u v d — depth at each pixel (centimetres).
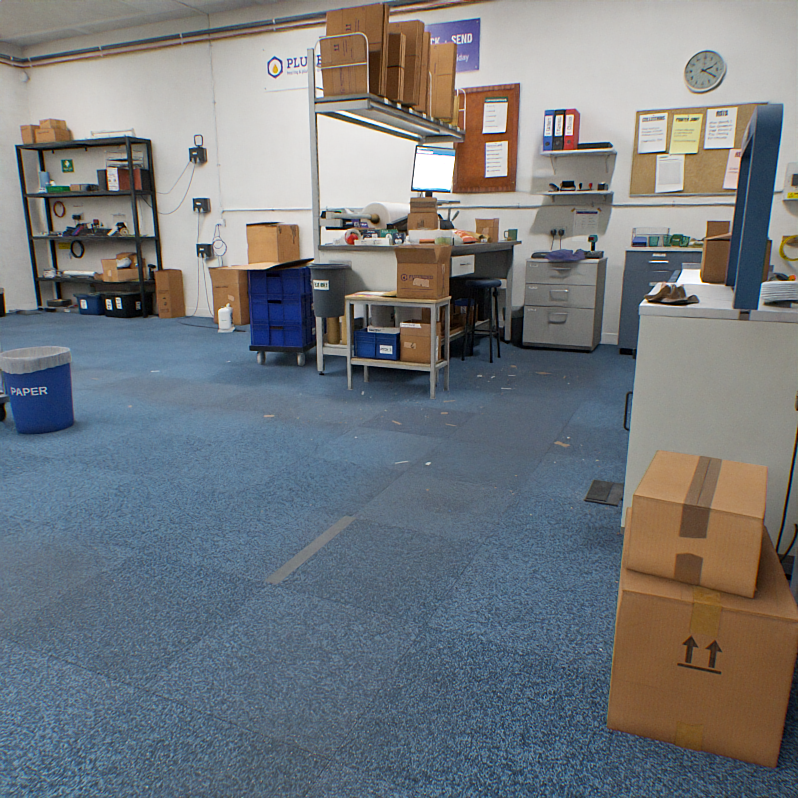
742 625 121.9
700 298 205.7
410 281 390.3
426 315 521.2
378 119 486.1
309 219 680.7
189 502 250.5
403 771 126.5
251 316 483.9
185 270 763.6
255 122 680.3
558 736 135.1
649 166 537.9
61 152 800.5
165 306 750.7
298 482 269.9
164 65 710.0
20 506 247.0
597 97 542.9
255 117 679.0
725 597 125.5
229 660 159.1
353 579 195.7
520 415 364.7
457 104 533.3
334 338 459.7
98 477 275.6
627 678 132.5
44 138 765.9
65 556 209.4
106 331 661.1
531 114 567.3
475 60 574.7
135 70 727.2
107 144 760.4
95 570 200.9
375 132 629.2
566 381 444.2
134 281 754.1
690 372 188.0
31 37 752.2
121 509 244.3
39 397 328.6
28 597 186.2
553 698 146.0
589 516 237.7
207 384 437.8
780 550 189.1
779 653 120.8
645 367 192.8
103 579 195.7
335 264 432.9
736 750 128.2
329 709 142.9
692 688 128.2
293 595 187.2
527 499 252.7
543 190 577.9
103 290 825.1
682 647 127.0
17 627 172.2
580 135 555.1
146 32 709.7
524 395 407.7
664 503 129.0
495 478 273.8
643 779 124.4
